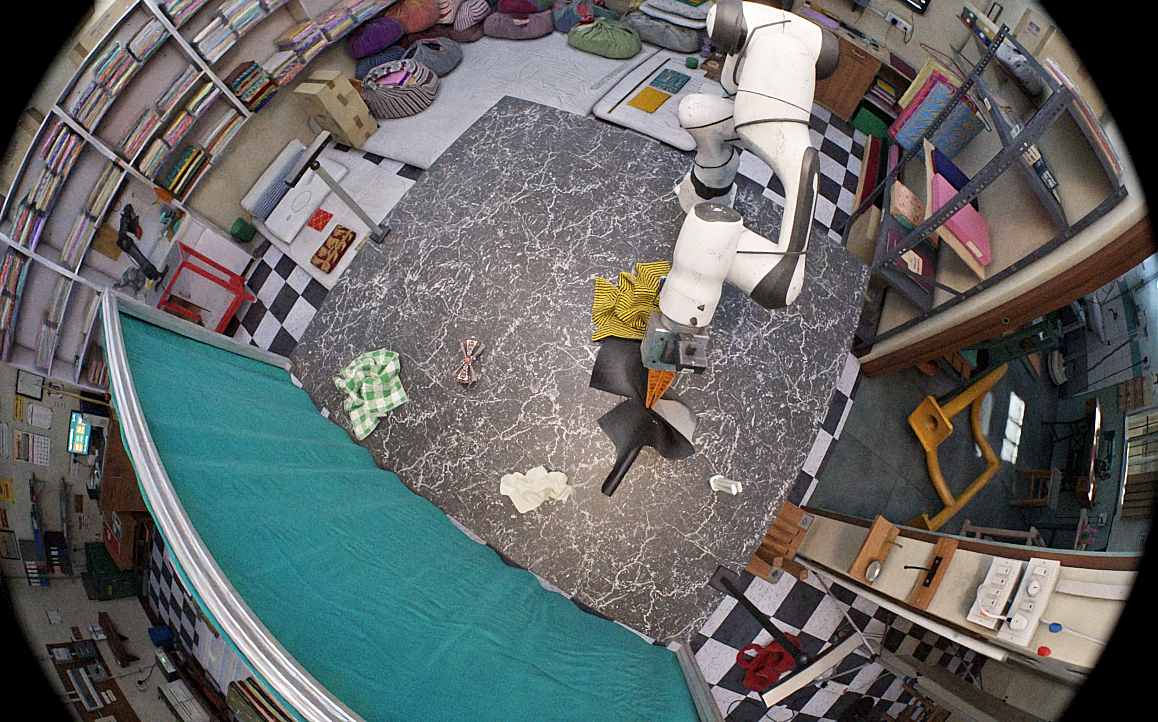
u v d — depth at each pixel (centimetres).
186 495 29.2
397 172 220.8
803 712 126.4
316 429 80.4
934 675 85.9
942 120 75.9
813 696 128.7
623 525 83.1
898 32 108.6
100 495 117.6
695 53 218.3
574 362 92.0
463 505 87.0
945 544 56.4
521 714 33.9
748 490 81.9
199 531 26.6
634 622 77.6
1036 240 45.1
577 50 226.3
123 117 62.8
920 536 72.4
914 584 60.6
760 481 82.1
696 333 56.4
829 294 89.9
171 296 174.4
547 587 160.8
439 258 101.7
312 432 77.8
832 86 181.9
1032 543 109.7
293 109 196.2
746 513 80.8
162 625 161.4
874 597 76.1
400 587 48.6
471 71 230.0
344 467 76.0
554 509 85.2
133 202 110.7
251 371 80.2
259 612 25.1
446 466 89.4
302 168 65.1
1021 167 32.4
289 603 29.9
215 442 43.2
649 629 76.8
